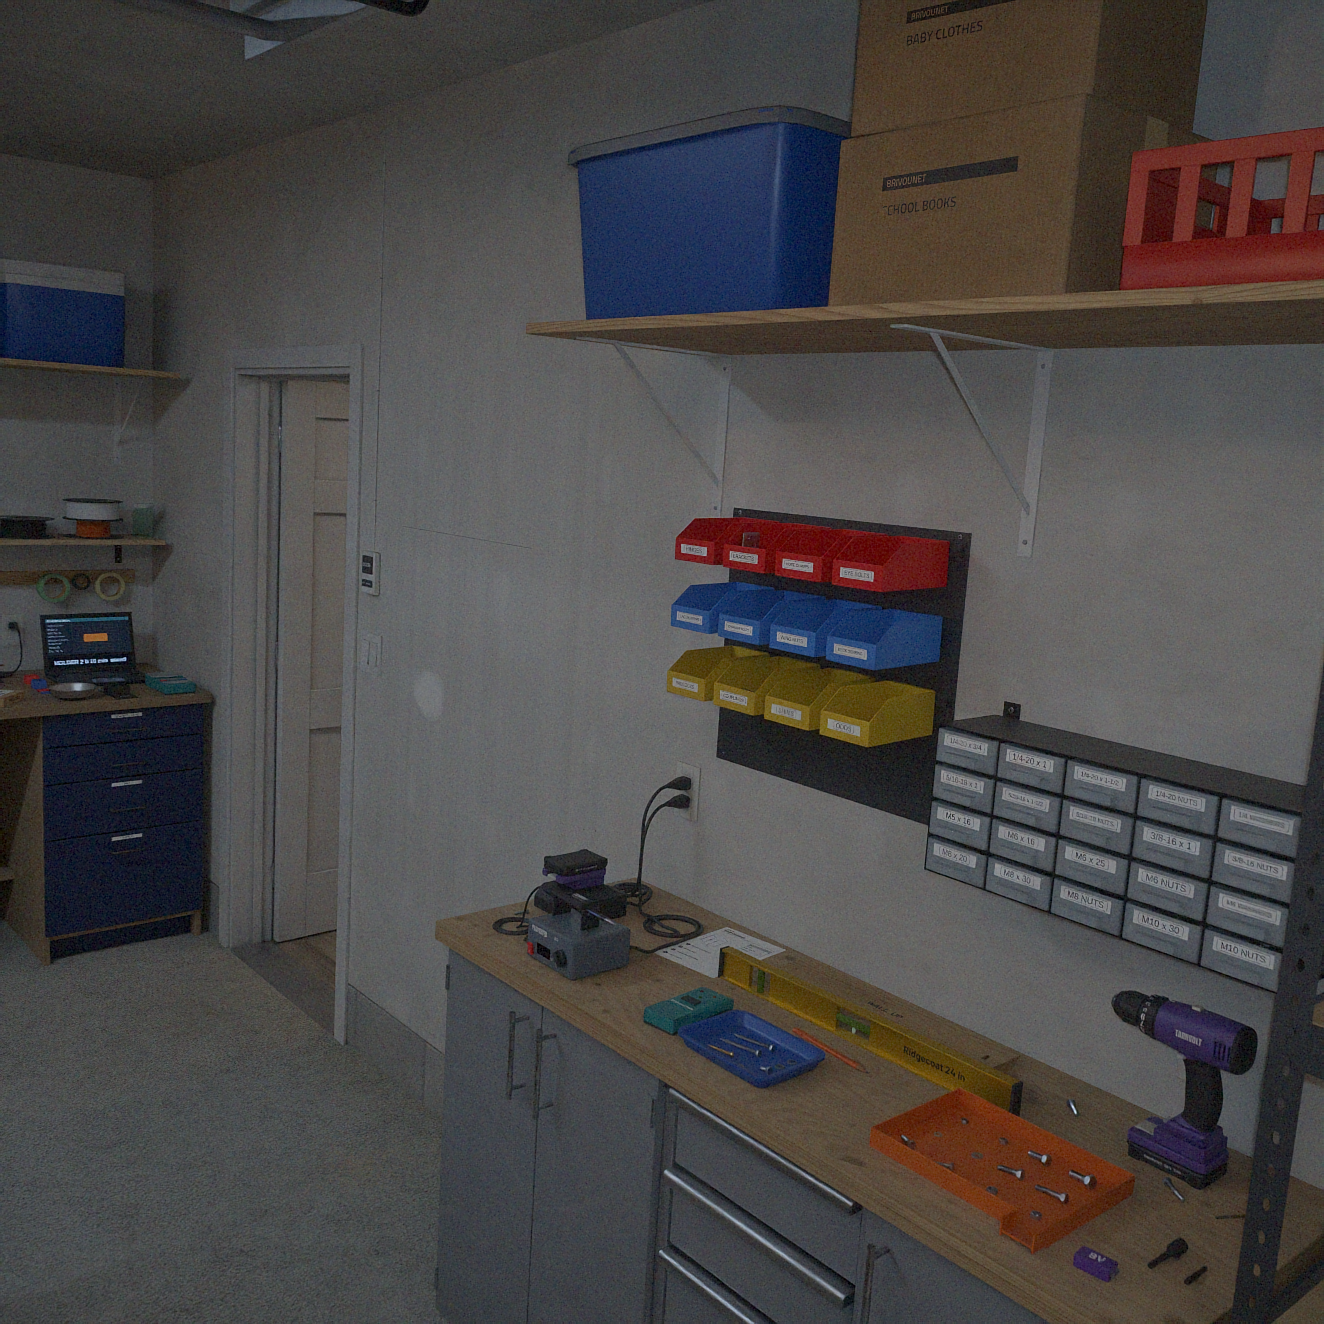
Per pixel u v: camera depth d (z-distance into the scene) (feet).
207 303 14.582
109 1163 10.625
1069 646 6.514
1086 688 6.455
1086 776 5.909
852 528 7.538
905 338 6.417
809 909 7.984
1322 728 4.298
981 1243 5.154
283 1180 10.537
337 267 12.193
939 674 7.120
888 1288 5.597
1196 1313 4.804
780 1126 5.955
